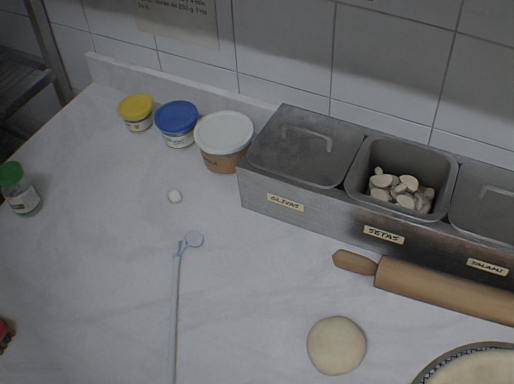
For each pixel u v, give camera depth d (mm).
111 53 1017
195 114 925
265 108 947
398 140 870
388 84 847
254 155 800
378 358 691
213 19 863
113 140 944
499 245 730
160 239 792
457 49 759
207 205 858
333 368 636
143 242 783
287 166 791
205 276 754
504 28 710
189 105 943
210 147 852
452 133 875
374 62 825
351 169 806
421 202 843
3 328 596
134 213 823
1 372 580
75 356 623
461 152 897
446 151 869
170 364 632
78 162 890
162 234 800
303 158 808
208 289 738
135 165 904
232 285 750
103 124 974
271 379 649
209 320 701
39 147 904
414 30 760
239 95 965
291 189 781
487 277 777
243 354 670
